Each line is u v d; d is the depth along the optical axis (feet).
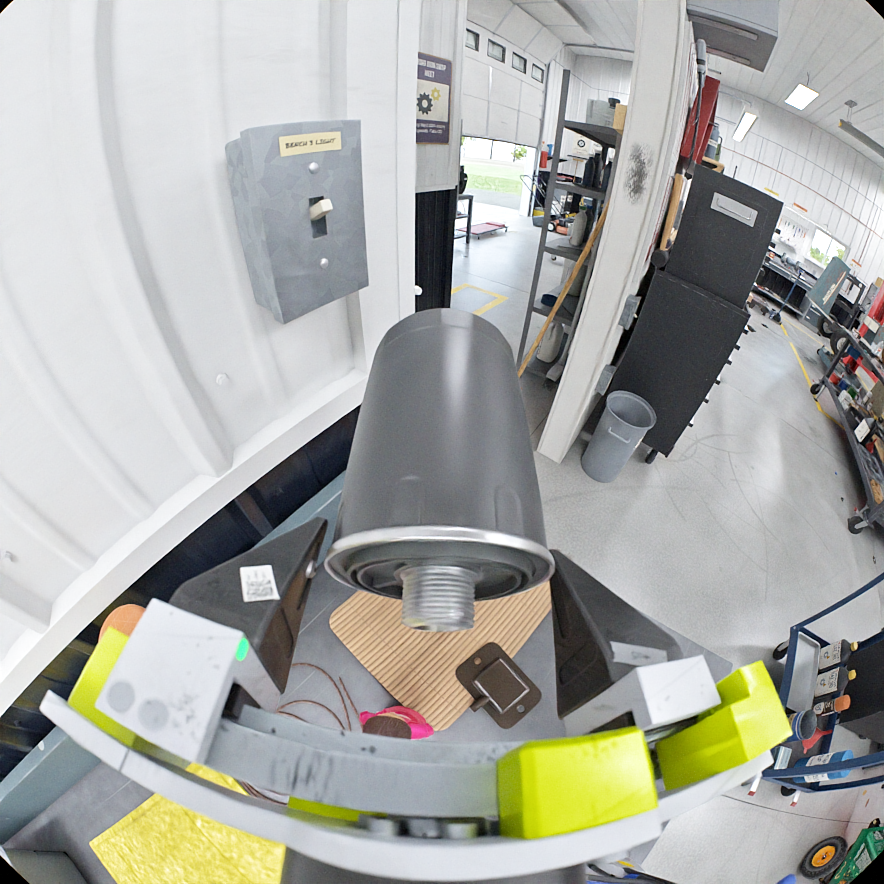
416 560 0.294
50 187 0.223
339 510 0.364
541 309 5.860
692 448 5.922
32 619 0.370
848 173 6.851
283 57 0.394
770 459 5.758
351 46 0.431
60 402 0.413
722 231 2.848
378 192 0.764
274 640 0.222
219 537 0.965
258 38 0.324
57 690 0.456
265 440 0.912
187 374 0.641
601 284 3.484
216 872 0.345
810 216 11.001
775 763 1.468
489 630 1.166
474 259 12.719
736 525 4.633
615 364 6.418
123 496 0.616
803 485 5.199
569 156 20.164
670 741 0.168
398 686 1.008
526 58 11.485
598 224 3.387
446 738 0.890
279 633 0.241
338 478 1.255
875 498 3.623
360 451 0.377
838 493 4.965
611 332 3.710
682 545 4.449
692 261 3.347
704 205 2.814
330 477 1.336
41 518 0.422
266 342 0.808
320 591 1.254
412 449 0.333
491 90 11.624
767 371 8.680
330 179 0.518
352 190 0.569
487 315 9.156
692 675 0.176
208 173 0.463
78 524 0.522
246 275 0.666
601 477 5.223
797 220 11.953
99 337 0.450
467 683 1.014
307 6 0.318
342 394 1.068
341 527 0.333
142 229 0.424
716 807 1.617
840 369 9.097
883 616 2.506
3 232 0.183
